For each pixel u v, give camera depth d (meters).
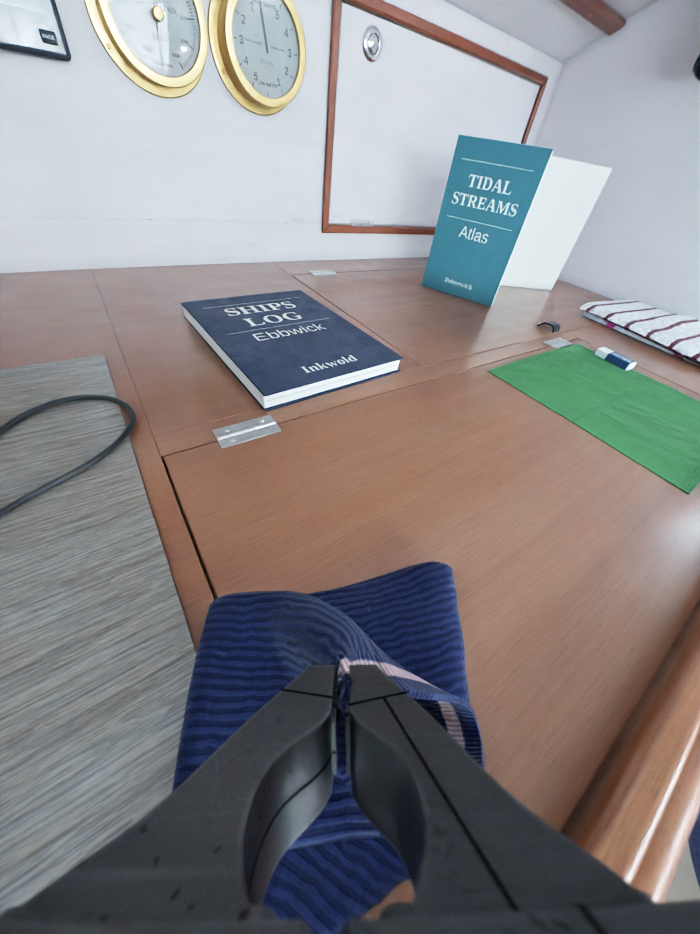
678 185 0.697
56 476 0.238
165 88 0.463
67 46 0.392
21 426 0.268
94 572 0.193
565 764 0.158
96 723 0.146
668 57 0.648
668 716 0.159
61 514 0.217
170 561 0.207
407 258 0.881
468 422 0.359
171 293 0.512
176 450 0.275
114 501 0.229
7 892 0.111
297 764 0.071
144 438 0.280
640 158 0.730
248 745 0.069
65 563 0.194
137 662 0.164
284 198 0.639
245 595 0.176
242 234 0.639
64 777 0.133
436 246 0.656
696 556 0.263
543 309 0.703
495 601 0.215
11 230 0.470
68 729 0.143
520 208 0.556
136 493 0.236
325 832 0.122
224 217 0.605
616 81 0.719
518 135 0.835
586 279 0.889
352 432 0.321
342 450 0.301
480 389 0.415
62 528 0.210
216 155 0.544
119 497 0.232
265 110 0.538
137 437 0.280
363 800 0.075
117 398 0.302
